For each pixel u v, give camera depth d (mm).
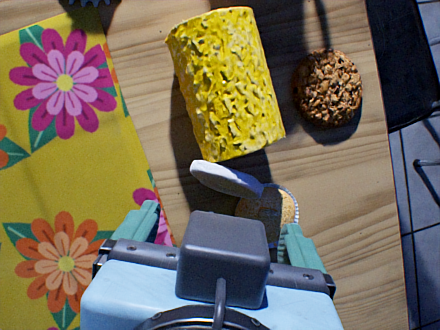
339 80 388
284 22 390
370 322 443
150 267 145
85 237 380
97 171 375
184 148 389
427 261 1306
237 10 305
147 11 369
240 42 306
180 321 109
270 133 321
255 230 143
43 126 363
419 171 1262
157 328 110
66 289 382
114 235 187
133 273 138
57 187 371
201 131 330
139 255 154
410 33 723
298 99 391
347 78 388
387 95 728
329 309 134
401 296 446
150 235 222
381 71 720
